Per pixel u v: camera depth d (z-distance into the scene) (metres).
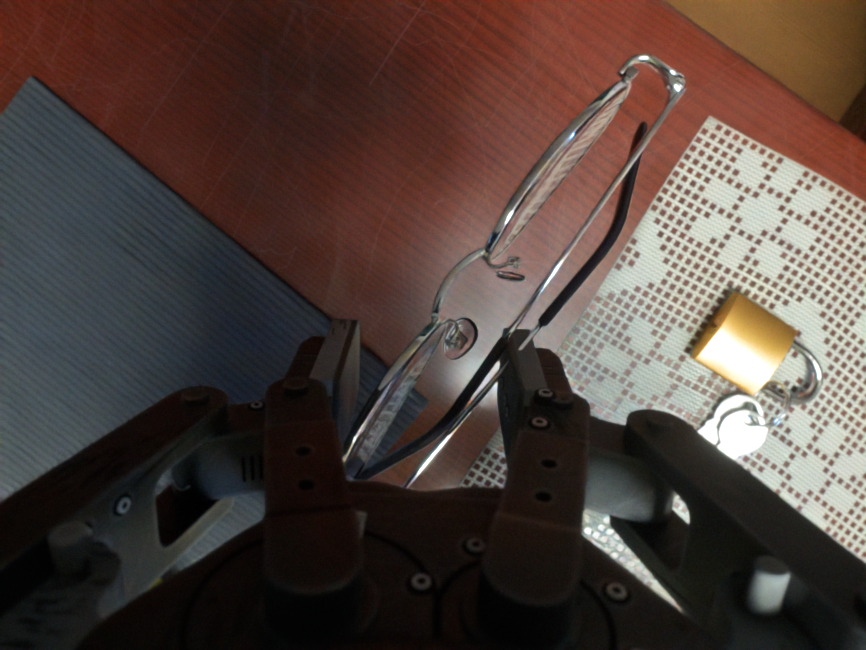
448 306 0.356
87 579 0.098
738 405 0.359
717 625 0.101
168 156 0.346
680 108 0.345
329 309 0.356
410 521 0.104
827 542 0.103
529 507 0.099
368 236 0.352
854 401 0.363
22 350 0.354
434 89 0.343
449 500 0.109
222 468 0.132
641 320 0.357
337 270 0.354
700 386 0.361
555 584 0.082
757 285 0.355
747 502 0.111
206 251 0.348
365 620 0.084
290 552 0.084
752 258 0.353
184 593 0.088
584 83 0.344
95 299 0.351
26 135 0.341
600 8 0.339
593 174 0.349
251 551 0.096
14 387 0.356
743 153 0.347
